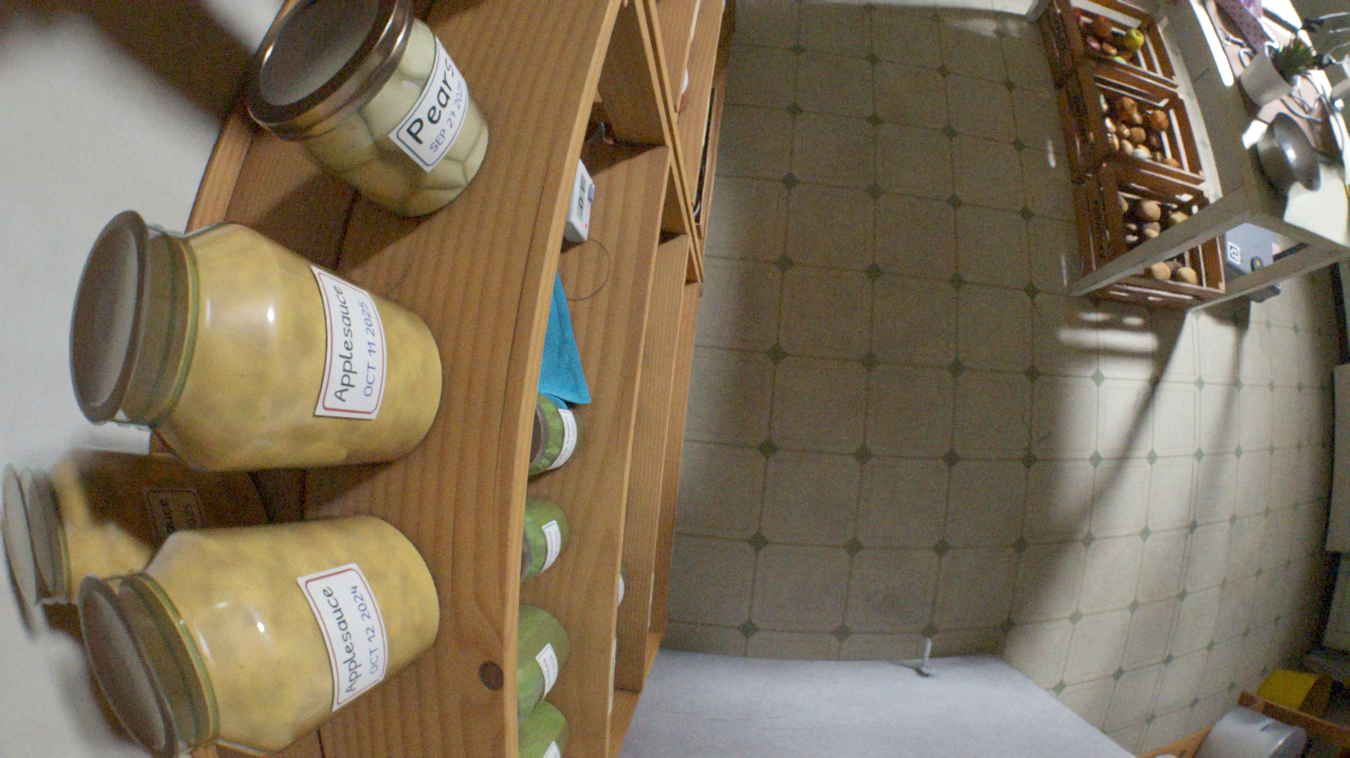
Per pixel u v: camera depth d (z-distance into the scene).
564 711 0.474
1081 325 1.324
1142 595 1.140
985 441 1.261
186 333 0.105
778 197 1.406
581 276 0.584
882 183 1.414
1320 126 0.653
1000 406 1.280
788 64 1.502
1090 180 1.309
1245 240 1.215
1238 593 1.107
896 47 1.521
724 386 1.299
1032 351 1.310
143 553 0.131
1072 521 1.205
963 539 1.207
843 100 1.474
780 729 0.772
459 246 0.276
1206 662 1.058
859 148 1.438
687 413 1.286
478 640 0.229
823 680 0.993
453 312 0.268
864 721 0.799
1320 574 1.076
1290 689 0.833
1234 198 0.701
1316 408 1.236
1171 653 1.083
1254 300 1.292
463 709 0.218
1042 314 1.332
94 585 0.067
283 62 0.173
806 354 1.315
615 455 0.541
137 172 0.199
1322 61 0.483
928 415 1.278
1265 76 0.587
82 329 0.086
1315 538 1.117
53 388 0.136
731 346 1.321
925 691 0.915
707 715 0.810
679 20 0.662
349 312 0.182
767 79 1.490
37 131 0.105
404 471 0.249
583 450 0.542
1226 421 1.247
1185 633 1.095
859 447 1.264
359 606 0.166
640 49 0.446
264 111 0.164
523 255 0.274
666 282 0.892
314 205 0.284
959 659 1.077
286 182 0.289
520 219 0.279
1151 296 1.247
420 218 0.280
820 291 1.349
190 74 0.227
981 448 1.257
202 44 0.229
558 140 0.289
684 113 0.964
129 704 0.058
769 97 1.476
